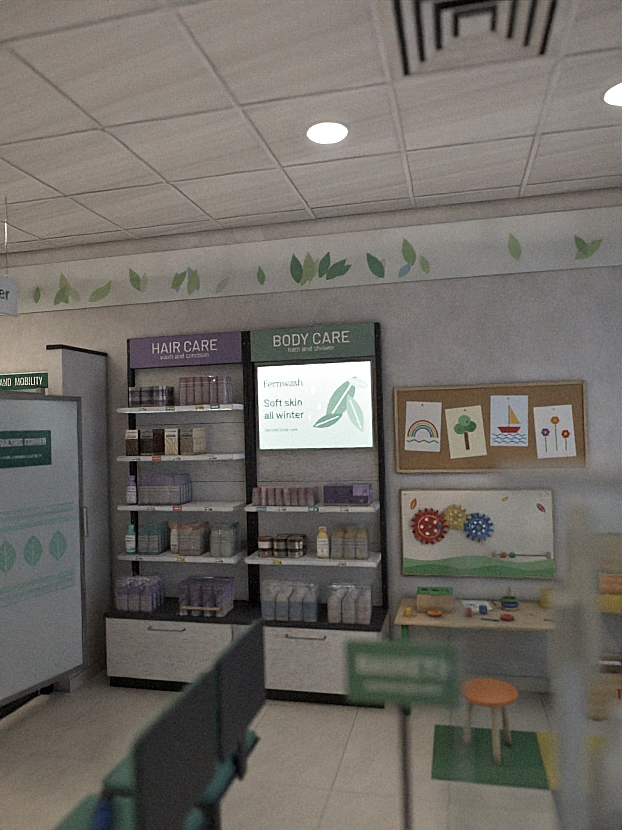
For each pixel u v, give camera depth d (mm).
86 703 3549
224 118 2599
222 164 3055
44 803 2587
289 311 3934
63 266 4320
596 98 2508
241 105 2553
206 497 4014
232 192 3425
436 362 3713
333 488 3577
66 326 4313
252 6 1905
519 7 1923
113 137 2732
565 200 3554
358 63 2226
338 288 3861
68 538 3607
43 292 4355
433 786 2642
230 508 3694
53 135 2699
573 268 3533
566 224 3546
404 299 3764
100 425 4136
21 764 2900
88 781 2748
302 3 1898
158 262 4148
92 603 3975
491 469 3612
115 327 4223
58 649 3513
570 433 3518
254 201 3571
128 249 4209
